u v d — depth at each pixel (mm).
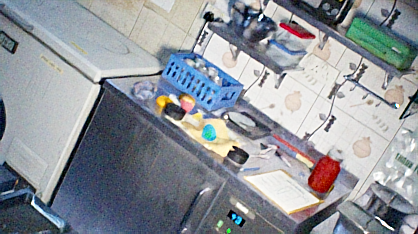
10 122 3152
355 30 2776
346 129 3059
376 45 2740
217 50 3339
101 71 2888
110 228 2911
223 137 2813
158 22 3490
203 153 2631
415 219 2912
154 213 2793
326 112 3097
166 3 3451
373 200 2751
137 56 3271
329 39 3060
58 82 2990
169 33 3464
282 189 2656
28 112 3092
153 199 2789
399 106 2935
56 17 3218
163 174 2754
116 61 3071
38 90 3051
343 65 3039
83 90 2927
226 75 3241
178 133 2681
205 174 2659
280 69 2897
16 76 3108
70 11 3399
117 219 2888
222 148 2679
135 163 2816
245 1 3243
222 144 2695
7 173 1868
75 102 2954
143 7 3526
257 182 2602
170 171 2736
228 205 2624
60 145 3017
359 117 3025
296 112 3168
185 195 2712
